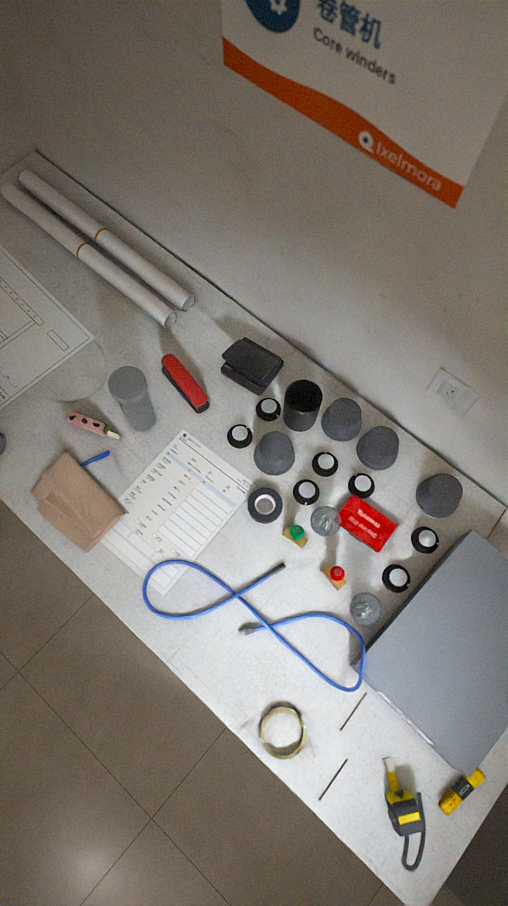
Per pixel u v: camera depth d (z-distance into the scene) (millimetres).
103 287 1395
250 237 1149
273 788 1678
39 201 1494
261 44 782
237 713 1046
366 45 676
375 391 1245
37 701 1761
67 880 1592
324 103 779
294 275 1138
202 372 1309
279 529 1174
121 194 1411
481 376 965
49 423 1260
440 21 599
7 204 1490
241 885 1590
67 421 1262
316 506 1193
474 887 1389
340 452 1238
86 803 1661
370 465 1215
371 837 976
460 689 999
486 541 1097
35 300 1378
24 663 1802
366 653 1020
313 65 748
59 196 1447
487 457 1129
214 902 1575
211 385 1297
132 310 1371
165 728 1735
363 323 1093
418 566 1148
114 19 959
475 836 1546
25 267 1416
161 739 1724
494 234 745
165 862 1609
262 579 1126
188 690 1775
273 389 1294
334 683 1054
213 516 1183
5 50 1294
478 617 1044
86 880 1592
